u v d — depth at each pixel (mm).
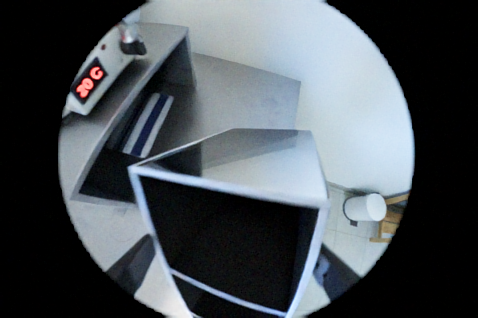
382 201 983
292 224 124
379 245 1120
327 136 732
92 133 181
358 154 775
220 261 96
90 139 178
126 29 119
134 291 55
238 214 140
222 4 359
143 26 276
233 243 109
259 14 361
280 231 118
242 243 109
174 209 94
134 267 58
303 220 77
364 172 920
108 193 288
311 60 433
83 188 213
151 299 244
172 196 92
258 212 141
